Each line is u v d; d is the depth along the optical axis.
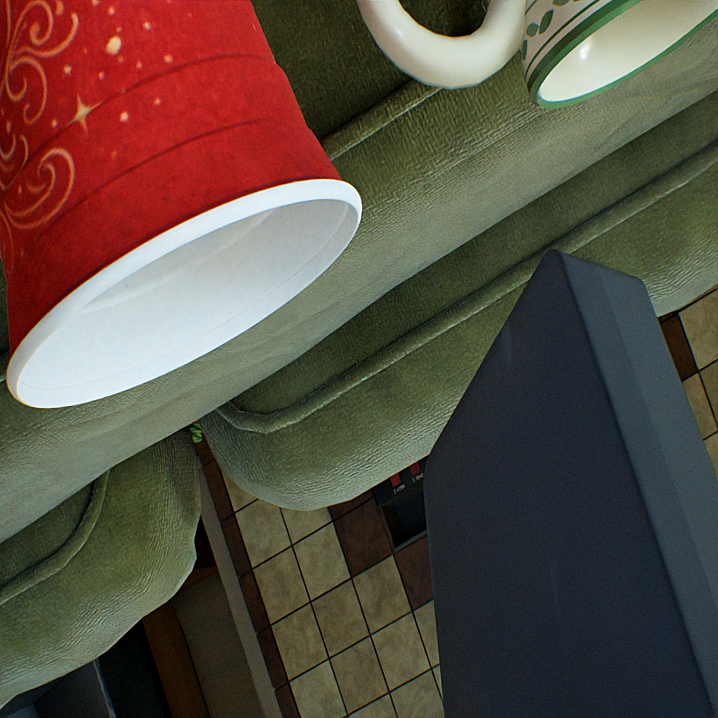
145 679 3.727
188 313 0.378
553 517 0.106
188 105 0.314
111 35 0.317
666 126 0.667
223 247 0.376
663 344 0.109
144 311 0.375
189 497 0.780
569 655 0.101
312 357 0.712
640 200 0.669
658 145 0.668
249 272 0.376
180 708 3.719
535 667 0.105
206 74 0.318
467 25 0.578
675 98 0.644
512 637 0.108
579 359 0.106
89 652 0.780
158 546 0.755
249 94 0.322
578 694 0.100
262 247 0.374
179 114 0.313
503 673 0.108
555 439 0.107
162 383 0.643
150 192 0.307
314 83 0.591
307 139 0.330
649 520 0.096
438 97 0.585
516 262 0.687
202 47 0.321
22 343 0.316
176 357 0.378
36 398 0.349
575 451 0.105
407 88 0.575
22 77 0.321
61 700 3.422
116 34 0.317
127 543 0.745
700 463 0.102
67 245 0.310
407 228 0.624
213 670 4.127
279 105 0.329
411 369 0.703
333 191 0.323
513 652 0.107
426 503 0.122
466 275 0.692
